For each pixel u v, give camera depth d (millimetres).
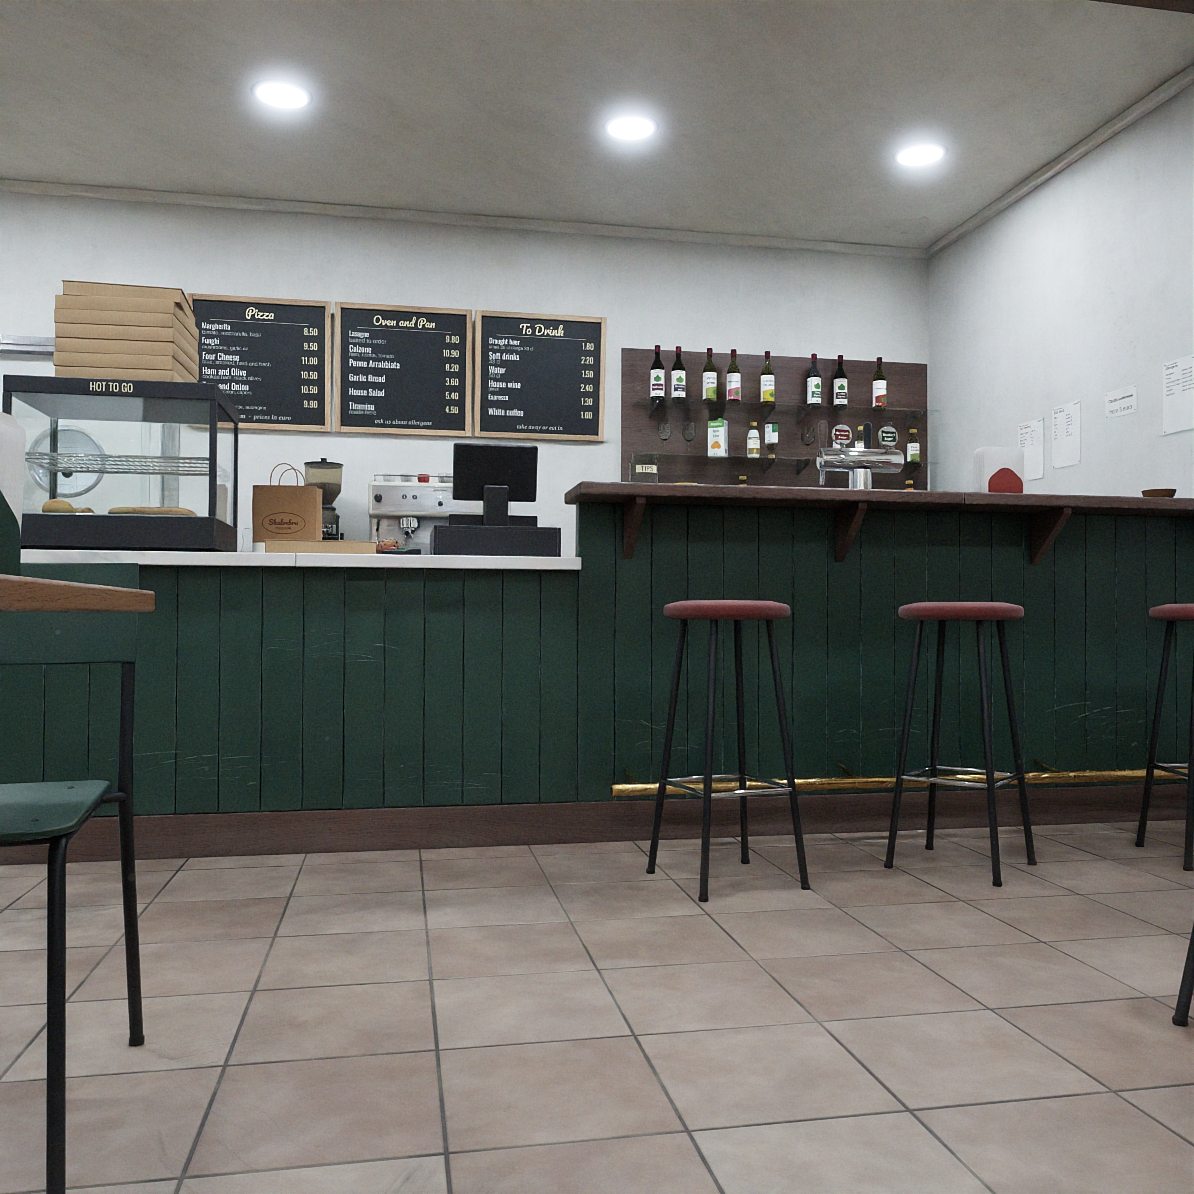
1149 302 4372
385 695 3167
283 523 3546
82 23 3832
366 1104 1524
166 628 3052
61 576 1673
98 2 3699
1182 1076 1627
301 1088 1575
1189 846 2945
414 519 5131
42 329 5271
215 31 3881
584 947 2251
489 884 2767
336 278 5550
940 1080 1610
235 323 5378
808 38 3913
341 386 5504
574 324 5704
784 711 2755
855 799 3442
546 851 3154
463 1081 1600
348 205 5521
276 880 2800
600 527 3301
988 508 3455
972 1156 1384
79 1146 1401
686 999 1945
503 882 2788
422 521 5278
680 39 3923
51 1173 1243
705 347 5930
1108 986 2021
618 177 5164
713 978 2058
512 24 3828
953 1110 1513
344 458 5542
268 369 5428
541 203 5495
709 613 2668
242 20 3808
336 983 2022
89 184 5272
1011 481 3491
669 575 3342
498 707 3230
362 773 3150
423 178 5185
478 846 3207
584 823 3270
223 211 5447
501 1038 1763
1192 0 3444
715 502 3302
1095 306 4712
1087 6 3701
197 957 2172
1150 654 3667
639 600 3321
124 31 3883
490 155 4922
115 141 4790
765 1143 1416
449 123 4602
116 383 3004
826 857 3089
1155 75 4172
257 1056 1687
